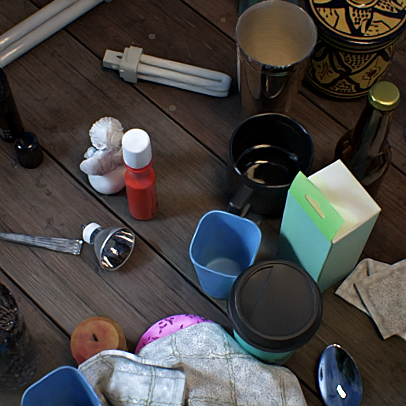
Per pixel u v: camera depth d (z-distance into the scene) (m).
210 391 0.829
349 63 0.982
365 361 0.929
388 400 0.912
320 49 0.986
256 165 1.018
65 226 0.991
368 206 0.823
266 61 1.002
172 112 1.055
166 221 0.994
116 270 0.969
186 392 0.821
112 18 1.112
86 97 1.062
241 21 0.915
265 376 0.852
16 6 1.118
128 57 1.044
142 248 0.981
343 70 0.996
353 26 0.944
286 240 0.912
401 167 1.027
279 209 0.967
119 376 0.852
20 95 1.062
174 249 0.980
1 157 1.026
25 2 1.121
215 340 0.867
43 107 1.055
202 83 1.044
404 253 0.982
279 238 0.929
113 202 1.003
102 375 0.855
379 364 0.928
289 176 1.012
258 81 0.916
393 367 0.927
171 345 0.868
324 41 0.969
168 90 1.068
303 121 1.052
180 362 0.814
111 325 0.874
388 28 0.945
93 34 1.101
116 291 0.959
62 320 0.944
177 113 1.054
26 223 0.992
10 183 1.012
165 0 1.125
